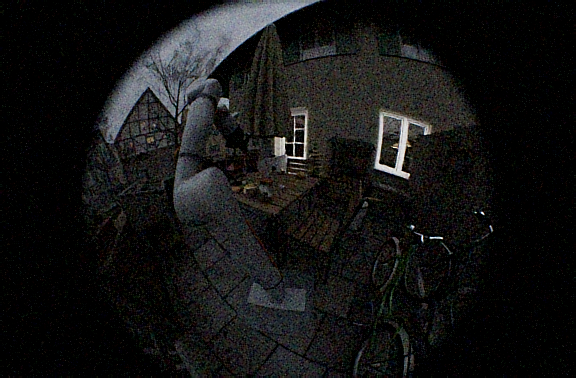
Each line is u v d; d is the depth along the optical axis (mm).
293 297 563
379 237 1373
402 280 708
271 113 642
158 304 316
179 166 144
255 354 337
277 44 370
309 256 1209
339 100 1712
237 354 310
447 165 496
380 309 422
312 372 228
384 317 335
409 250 437
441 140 526
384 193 1610
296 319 441
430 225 759
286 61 1595
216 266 984
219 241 1314
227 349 324
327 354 334
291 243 1379
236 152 3487
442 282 228
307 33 912
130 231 423
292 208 2113
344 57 1044
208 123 169
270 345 413
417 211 1134
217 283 815
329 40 938
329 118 2037
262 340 441
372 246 1244
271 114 646
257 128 676
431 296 260
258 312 467
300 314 468
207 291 711
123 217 407
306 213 1140
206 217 147
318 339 449
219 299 679
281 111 680
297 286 641
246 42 1137
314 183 1064
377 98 1266
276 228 780
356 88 1378
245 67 2162
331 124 2083
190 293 631
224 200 163
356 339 387
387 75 853
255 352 350
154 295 340
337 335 453
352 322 511
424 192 996
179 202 128
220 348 315
